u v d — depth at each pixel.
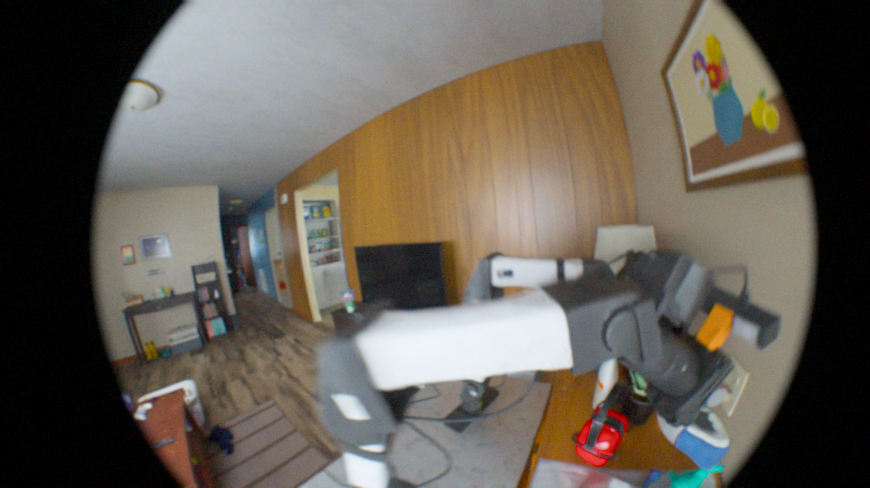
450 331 0.163
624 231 0.640
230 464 0.650
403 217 1.861
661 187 0.673
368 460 0.178
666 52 0.369
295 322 3.115
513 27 0.930
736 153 0.230
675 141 0.494
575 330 0.142
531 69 1.184
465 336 0.161
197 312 2.011
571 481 0.279
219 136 1.364
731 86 0.183
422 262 1.581
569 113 1.132
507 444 0.429
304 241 3.081
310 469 0.817
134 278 1.345
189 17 0.301
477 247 1.563
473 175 1.503
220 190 2.780
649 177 0.790
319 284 3.717
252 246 4.797
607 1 0.587
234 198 3.514
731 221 0.285
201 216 2.326
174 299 1.728
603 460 0.273
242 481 0.577
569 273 0.386
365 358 0.161
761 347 0.086
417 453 0.422
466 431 0.487
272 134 1.705
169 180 1.654
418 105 1.644
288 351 2.204
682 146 0.436
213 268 2.485
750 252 0.226
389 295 1.807
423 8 0.775
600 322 0.143
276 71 0.950
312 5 0.600
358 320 0.185
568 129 1.154
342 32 0.830
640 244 0.611
